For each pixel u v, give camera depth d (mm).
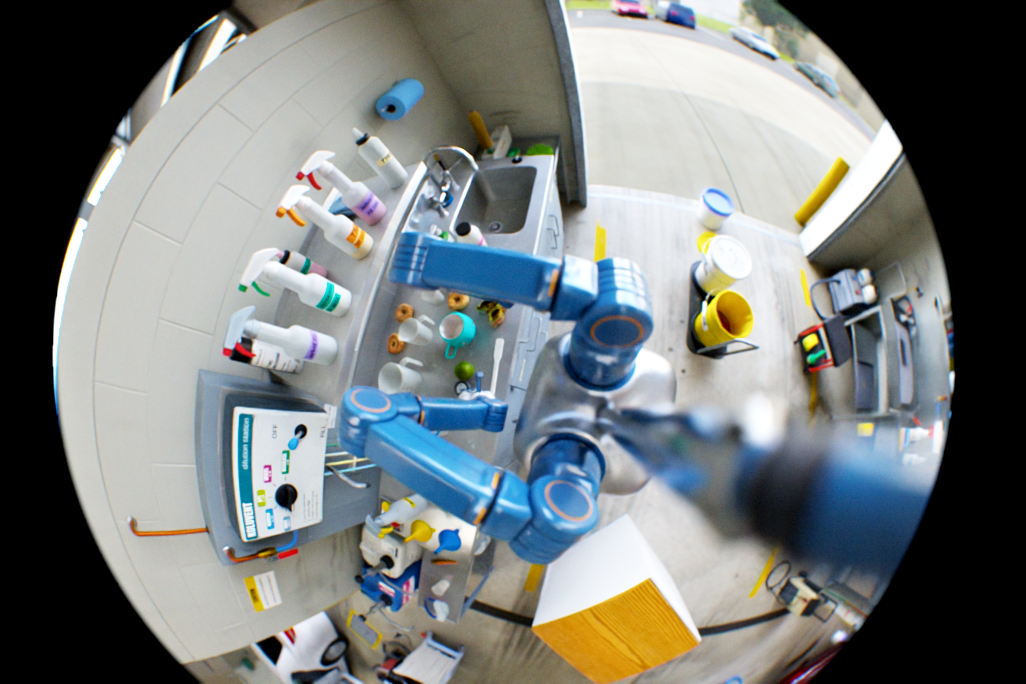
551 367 536
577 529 267
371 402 359
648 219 1764
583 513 293
